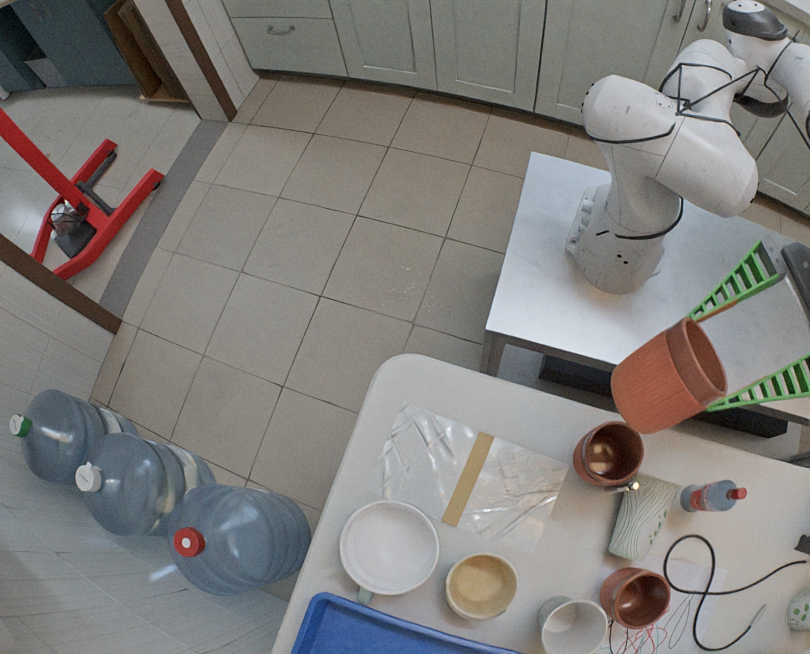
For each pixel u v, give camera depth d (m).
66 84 2.196
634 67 1.287
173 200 1.793
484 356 1.006
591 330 0.842
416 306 1.551
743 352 0.797
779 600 0.535
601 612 0.492
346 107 1.852
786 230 1.518
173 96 1.932
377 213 1.672
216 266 1.669
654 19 1.086
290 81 1.943
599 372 1.181
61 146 2.036
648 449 0.650
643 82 1.317
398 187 1.700
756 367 0.784
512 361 1.315
